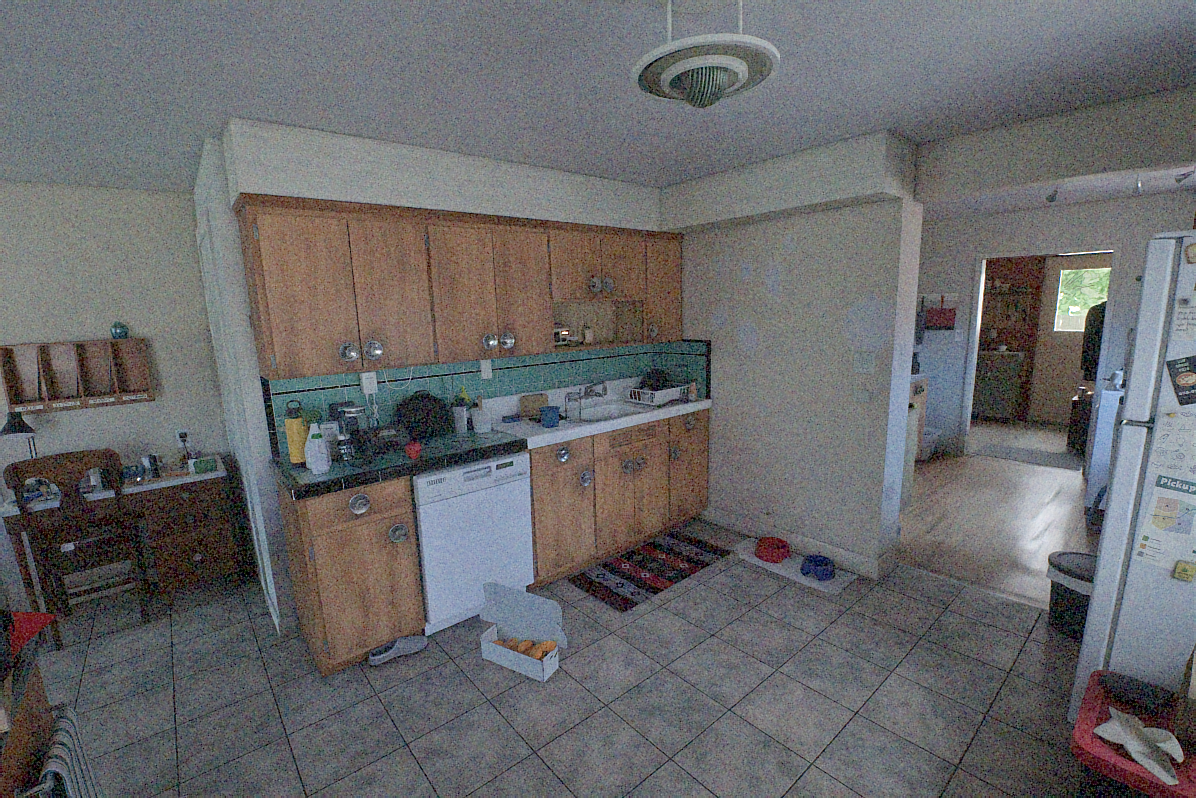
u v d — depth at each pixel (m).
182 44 1.422
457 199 2.574
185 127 2.035
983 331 6.777
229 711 2.088
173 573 2.844
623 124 2.234
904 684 2.121
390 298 2.436
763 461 3.426
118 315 2.919
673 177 3.181
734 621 2.611
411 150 2.402
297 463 2.328
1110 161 2.072
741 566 3.165
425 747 1.896
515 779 1.753
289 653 2.458
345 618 2.236
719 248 3.449
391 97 1.862
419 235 2.486
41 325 2.717
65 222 2.727
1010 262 6.445
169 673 2.323
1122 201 4.048
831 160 2.573
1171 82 1.843
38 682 1.120
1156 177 3.360
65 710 1.089
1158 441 1.487
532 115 2.095
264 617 2.767
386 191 2.355
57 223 2.707
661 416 3.350
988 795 1.611
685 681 2.203
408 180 2.411
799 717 1.976
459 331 2.680
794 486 3.276
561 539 2.966
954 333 5.110
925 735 1.860
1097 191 3.809
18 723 0.968
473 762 1.826
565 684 2.207
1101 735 1.377
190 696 2.175
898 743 1.832
